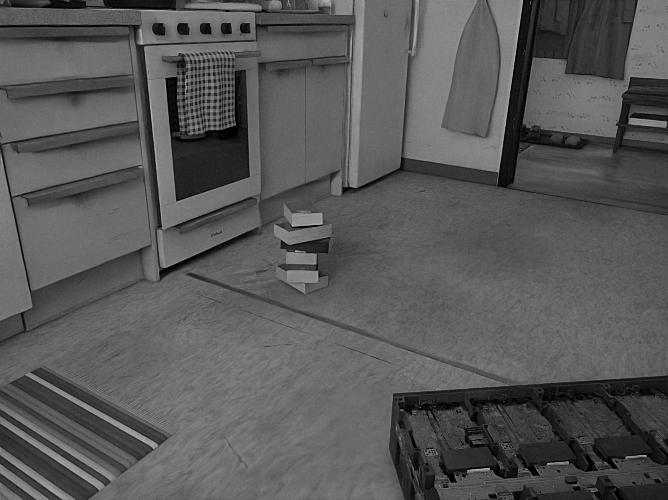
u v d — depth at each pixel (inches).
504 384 59.81
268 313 72.89
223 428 52.60
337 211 111.17
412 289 80.14
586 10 163.35
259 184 93.67
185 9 80.16
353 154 118.14
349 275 84.01
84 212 67.87
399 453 47.81
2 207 58.86
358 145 116.99
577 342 67.89
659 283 83.65
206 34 76.79
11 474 46.59
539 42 178.02
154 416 53.96
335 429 52.79
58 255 66.20
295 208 77.96
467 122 125.56
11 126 58.25
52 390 56.93
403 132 138.82
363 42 109.33
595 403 48.49
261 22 84.61
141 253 80.08
